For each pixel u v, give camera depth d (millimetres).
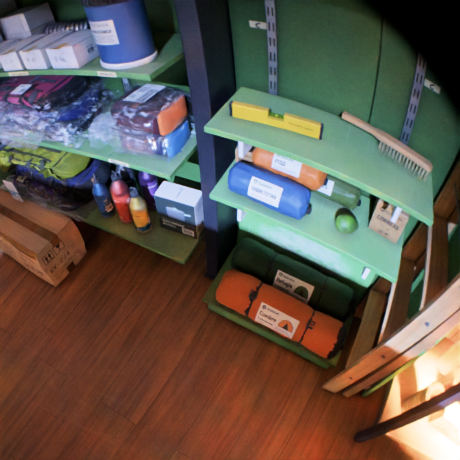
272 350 1379
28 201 1782
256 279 1280
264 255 1298
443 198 621
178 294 1613
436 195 664
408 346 694
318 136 692
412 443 836
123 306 1647
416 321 614
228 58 794
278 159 841
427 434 824
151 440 1319
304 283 1211
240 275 1294
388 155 614
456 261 630
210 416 1313
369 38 475
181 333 1517
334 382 1135
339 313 1147
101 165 1565
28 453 1392
